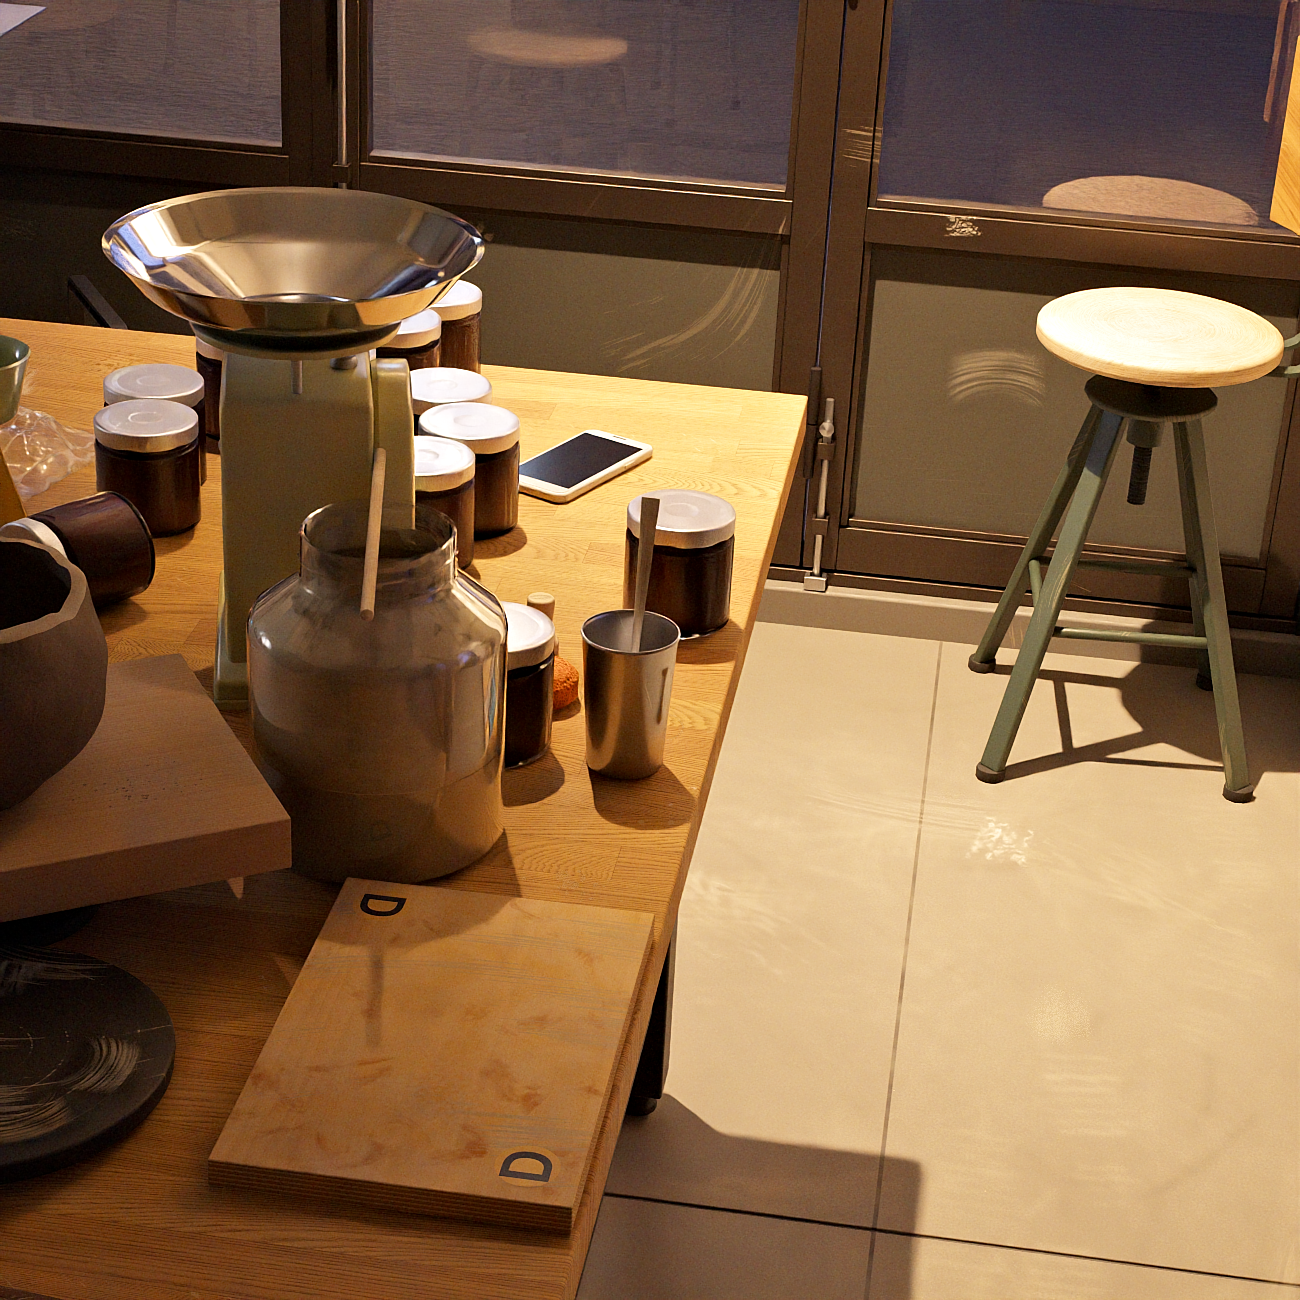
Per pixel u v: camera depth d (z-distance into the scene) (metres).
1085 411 3.773
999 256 3.679
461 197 3.752
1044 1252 2.653
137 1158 1.436
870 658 3.850
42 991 1.533
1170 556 3.836
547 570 2.155
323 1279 1.354
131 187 3.840
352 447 1.853
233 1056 1.526
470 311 2.473
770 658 3.834
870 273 3.731
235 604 1.902
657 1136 2.790
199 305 1.764
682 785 1.841
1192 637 3.482
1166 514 3.823
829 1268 2.610
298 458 1.852
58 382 2.486
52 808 1.583
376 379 1.893
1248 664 3.857
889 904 3.235
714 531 2.017
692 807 1.814
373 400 1.878
